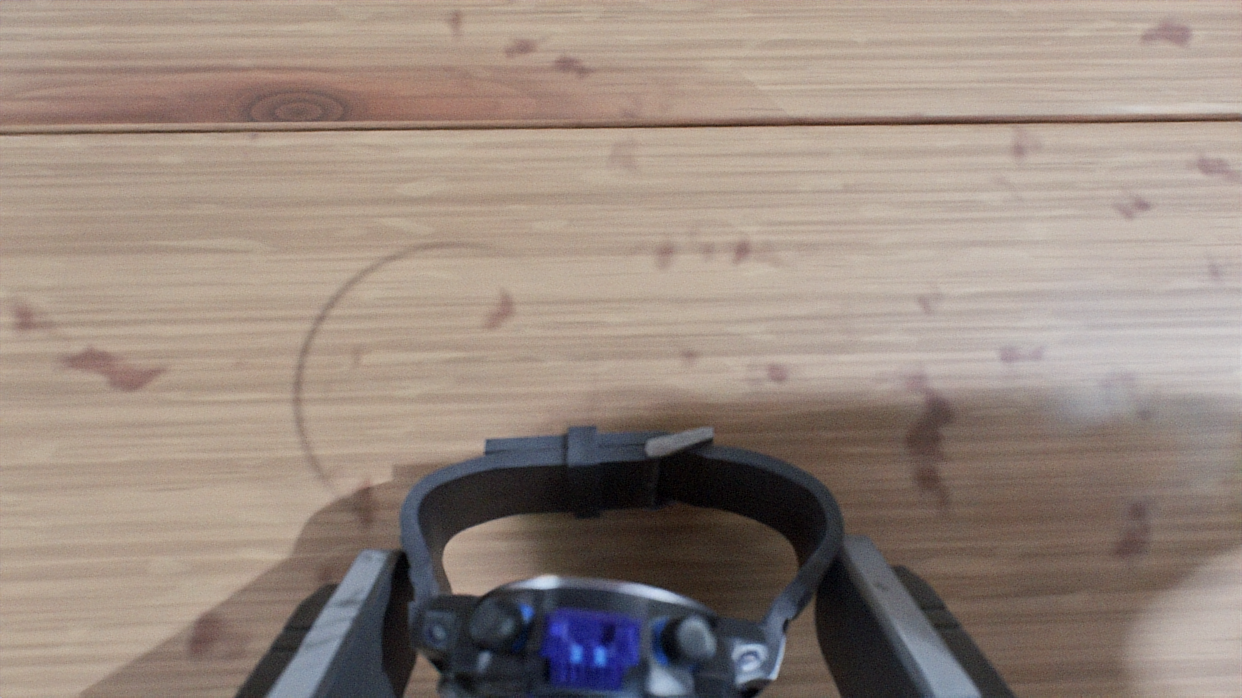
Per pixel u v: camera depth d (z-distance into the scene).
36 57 0.153
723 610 0.127
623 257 0.145
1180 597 0.130
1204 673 0.126
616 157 0.151
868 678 0.091
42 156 0.147
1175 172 0.155
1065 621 0.128
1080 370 0.141
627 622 0.082
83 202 0.144
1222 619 0.129
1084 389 0.140
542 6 0.161
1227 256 0.149
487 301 0.141
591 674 0.080
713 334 0.141
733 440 0.135
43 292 0.139
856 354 0.141
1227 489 0.136
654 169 0.151
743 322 0.142
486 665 0.085
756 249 0.146
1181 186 0.154
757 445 0.135
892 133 0.155
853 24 0.163
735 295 0.143
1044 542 0.132
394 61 0.156
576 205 0.148
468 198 0.147
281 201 0.146
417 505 0.106
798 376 0.139
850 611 0.098
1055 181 0.153
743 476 0.115
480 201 0.147
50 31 0.155
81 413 0.132
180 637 0.122
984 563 0.130
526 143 0.151
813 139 0.154
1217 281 0.148
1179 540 0.133
